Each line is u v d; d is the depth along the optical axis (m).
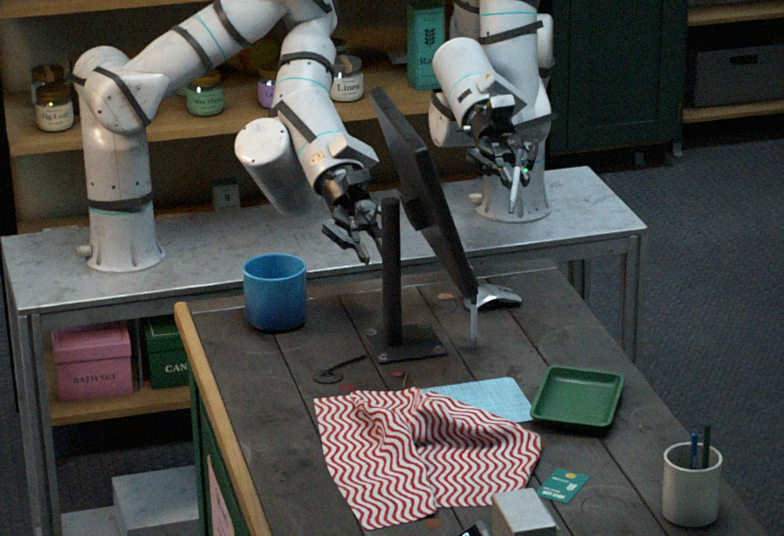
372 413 3.041
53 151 4.395
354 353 3.311
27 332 3.739
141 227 3.844
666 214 6.102
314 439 3.051
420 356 3.286
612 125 6.327
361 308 3.466
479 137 3.394
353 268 3.869
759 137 6.681
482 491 2.901
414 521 2.833
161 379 4.782
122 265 3.847
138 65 3.667
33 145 4.378
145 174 3.816
